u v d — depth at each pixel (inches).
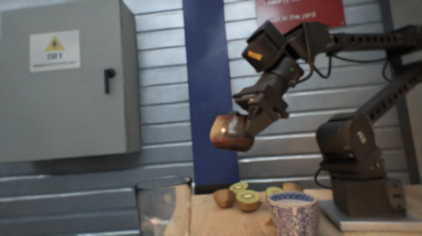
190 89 31.95
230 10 39.17
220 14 32.65
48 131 33.82
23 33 35.79
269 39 15.57
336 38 20.38
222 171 30.40
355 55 36.50
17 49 35.61
